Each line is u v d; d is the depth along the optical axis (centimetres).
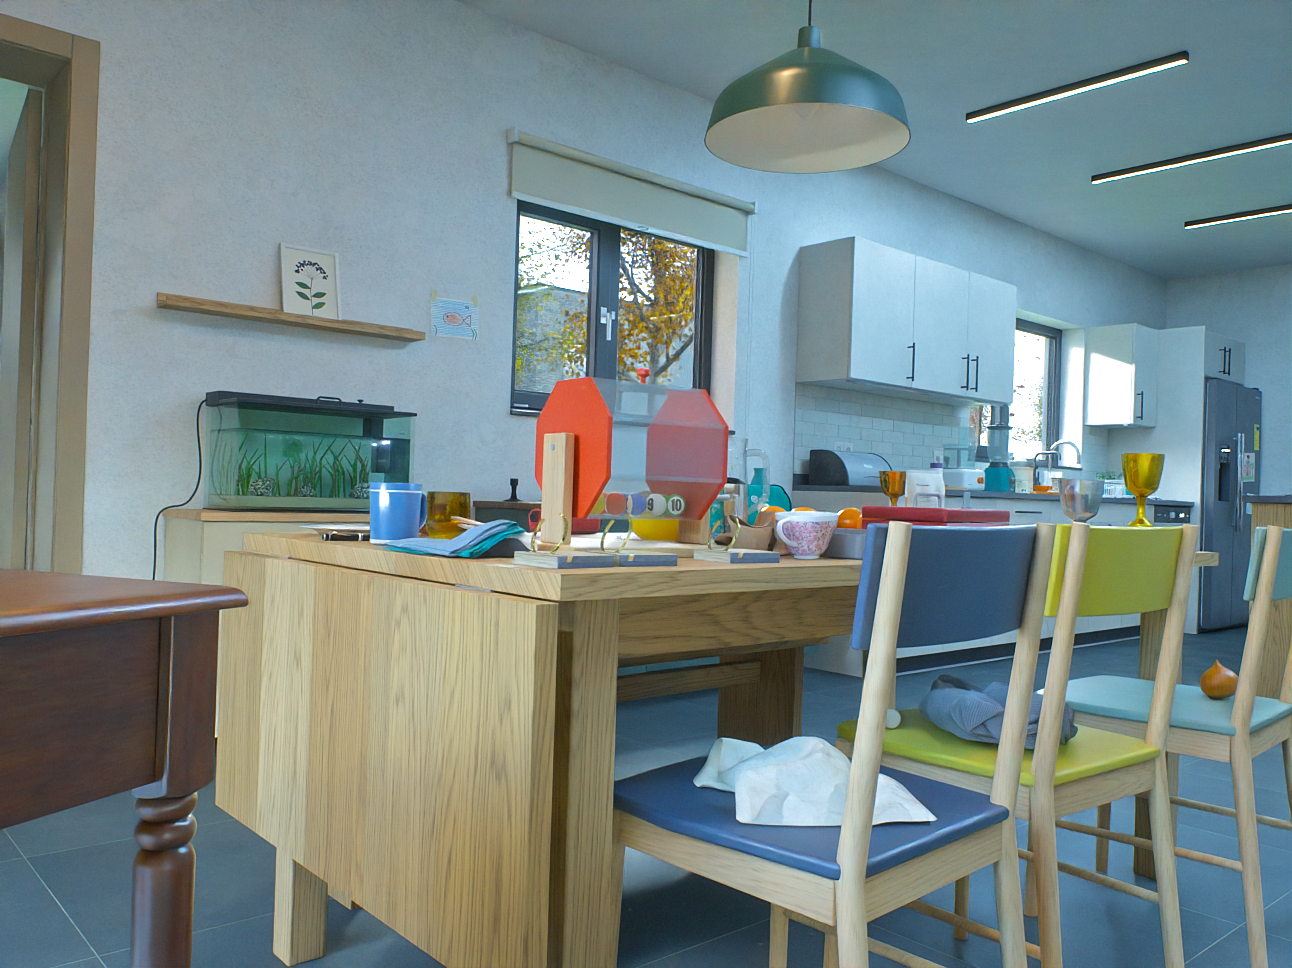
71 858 227.0
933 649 512.9
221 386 340.6
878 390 558.2
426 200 389.6
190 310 330.0
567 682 121.8
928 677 501.1
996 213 659.6
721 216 491.8
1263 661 411.7
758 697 306.0
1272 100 466.9
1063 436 750.4
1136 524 236.1
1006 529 122.9
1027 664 131.4
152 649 71.4
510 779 114.0
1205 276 811.5
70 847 233.8
